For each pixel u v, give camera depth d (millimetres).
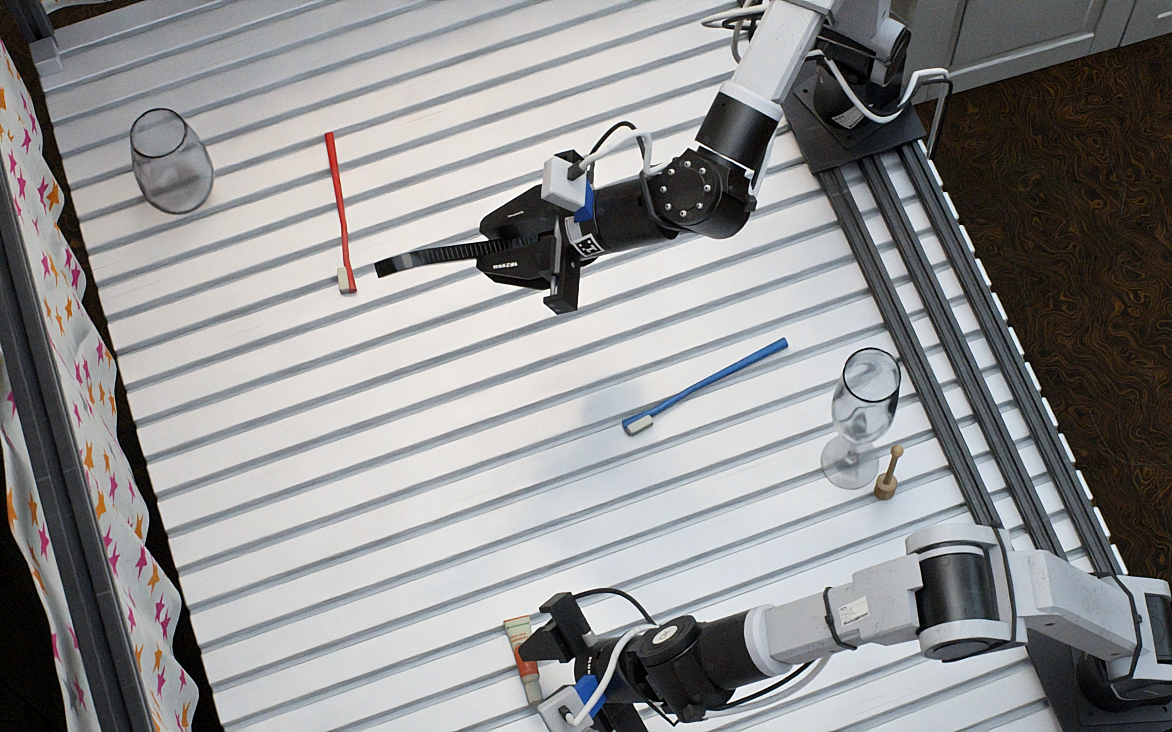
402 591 1934
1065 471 1947
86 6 3235
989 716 1872
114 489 1842
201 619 1928
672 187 1699
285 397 2017
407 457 1988
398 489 1976
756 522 1953
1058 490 1950
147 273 2089
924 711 1875
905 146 2089
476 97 2148
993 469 1968
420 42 2177
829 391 2006
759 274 2057
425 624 1921
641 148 1723
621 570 1937
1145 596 1734
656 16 2182
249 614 1929
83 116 2162
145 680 1708
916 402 1998
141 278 2074
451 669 1903
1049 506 1951
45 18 2142
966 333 2027
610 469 1978
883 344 2023
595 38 2173
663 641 1667
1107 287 2992
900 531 1958
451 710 1887
